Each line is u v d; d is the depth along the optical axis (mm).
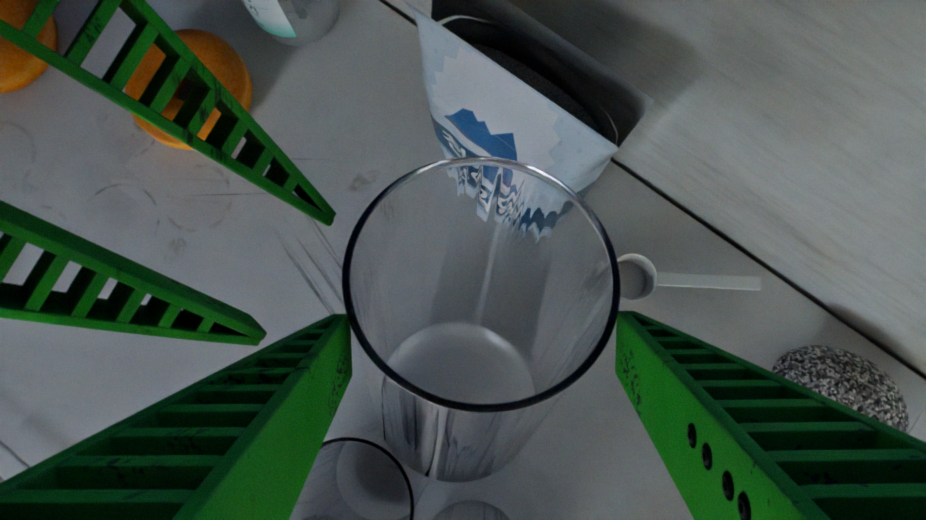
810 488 81
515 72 420
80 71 147
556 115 348
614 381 496
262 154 175
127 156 538
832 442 98
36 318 155
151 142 540
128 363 509
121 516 81
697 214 516
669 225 515
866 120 303
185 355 509
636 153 494
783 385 117
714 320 502
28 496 82
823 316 500
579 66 344
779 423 101
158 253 523
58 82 551
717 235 513
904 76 267
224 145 169
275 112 541
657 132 445
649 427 141
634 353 153
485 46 424
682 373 123
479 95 368
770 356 496
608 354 500
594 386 496
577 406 494
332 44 550
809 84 308
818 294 496
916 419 486
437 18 391
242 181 532
